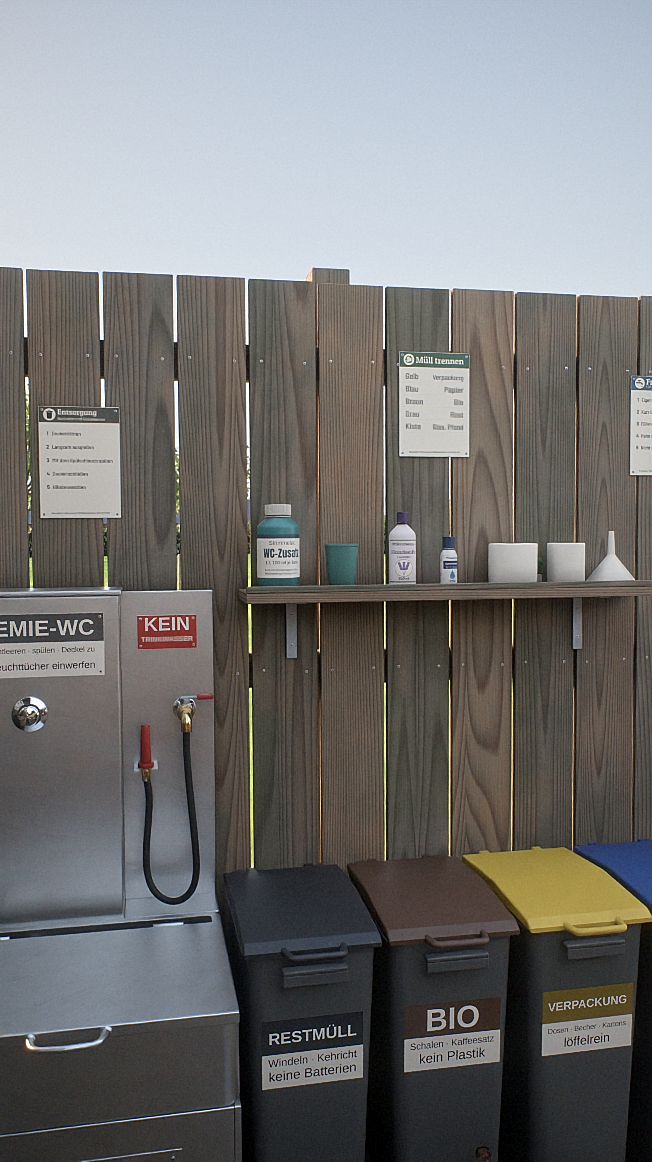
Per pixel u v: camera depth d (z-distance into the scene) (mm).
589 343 2250
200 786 2093
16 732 1910
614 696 2309
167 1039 1557
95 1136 1542
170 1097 1562
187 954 1783
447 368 2181
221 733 2126
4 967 1734
